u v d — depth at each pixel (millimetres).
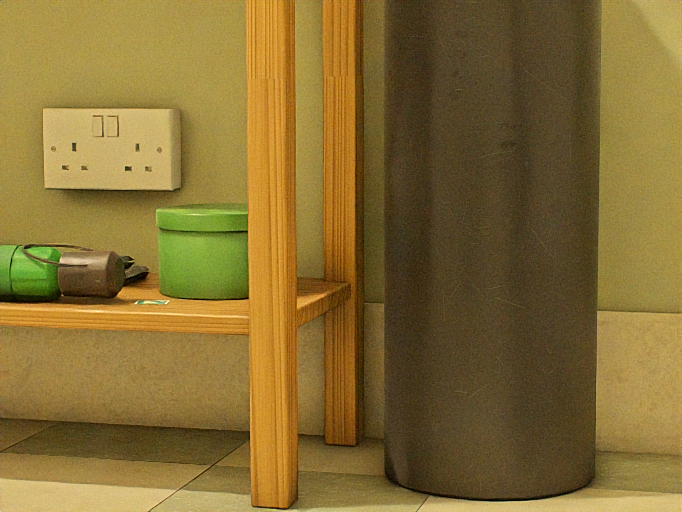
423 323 1473
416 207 1466
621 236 1647
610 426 1653
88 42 1767
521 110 1427
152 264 1778
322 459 1627
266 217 1415
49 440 1714
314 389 1728
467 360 1455
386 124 1509
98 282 1499
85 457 1639
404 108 1469
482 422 1458
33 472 1576
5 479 1553
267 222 1416
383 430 1714
